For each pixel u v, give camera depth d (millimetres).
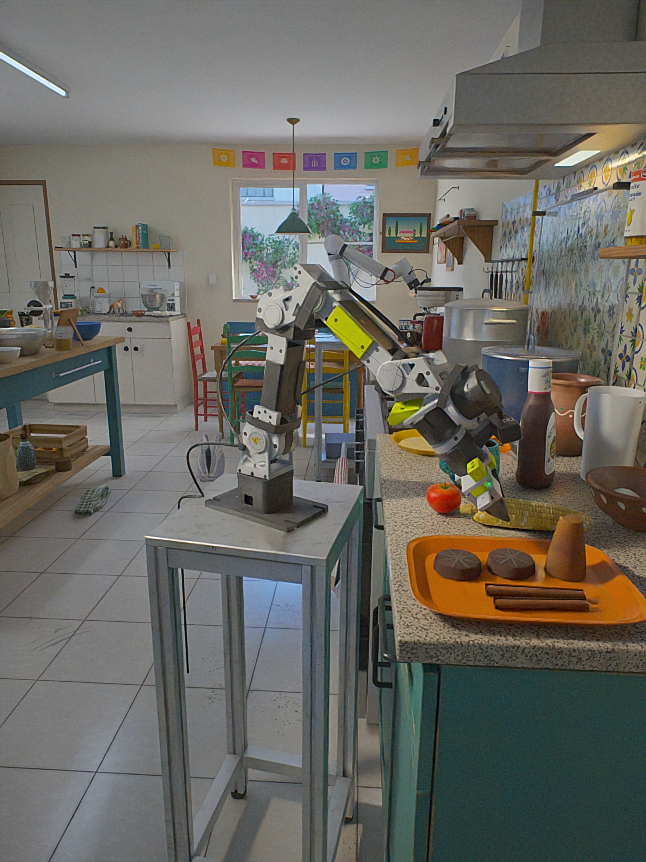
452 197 4418
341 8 2611
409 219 5481
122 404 5633
